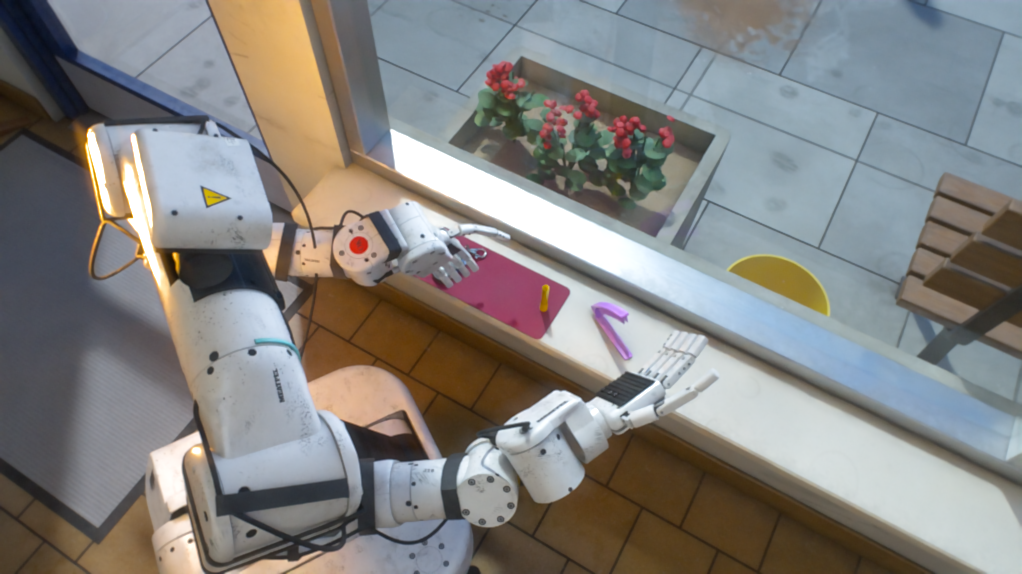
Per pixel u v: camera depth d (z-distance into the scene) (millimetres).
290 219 2189
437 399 1897
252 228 611
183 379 1912
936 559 1541
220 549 596
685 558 1696
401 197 1544
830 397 1315
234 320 652
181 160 609
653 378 900
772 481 1665
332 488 636
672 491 1778
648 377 910
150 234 713
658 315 1401
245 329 650
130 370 1923
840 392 1301
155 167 590
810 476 1239
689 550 1706
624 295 1425
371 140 1538
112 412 1862
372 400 1489
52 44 2146
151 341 1969
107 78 2129
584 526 1732
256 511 605
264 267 734
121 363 1934
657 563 1690
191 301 662
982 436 1235
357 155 1559
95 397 1883
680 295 1374
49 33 2095
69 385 1900
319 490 630
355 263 1075
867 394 1273
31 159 2299
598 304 1361
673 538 1720
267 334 659
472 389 1913
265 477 612
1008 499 1222
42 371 1920
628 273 1399
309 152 1611
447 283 1373
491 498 866
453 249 1273
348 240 1085
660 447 1826
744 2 868
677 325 1390
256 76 1475
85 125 2380
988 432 1239
